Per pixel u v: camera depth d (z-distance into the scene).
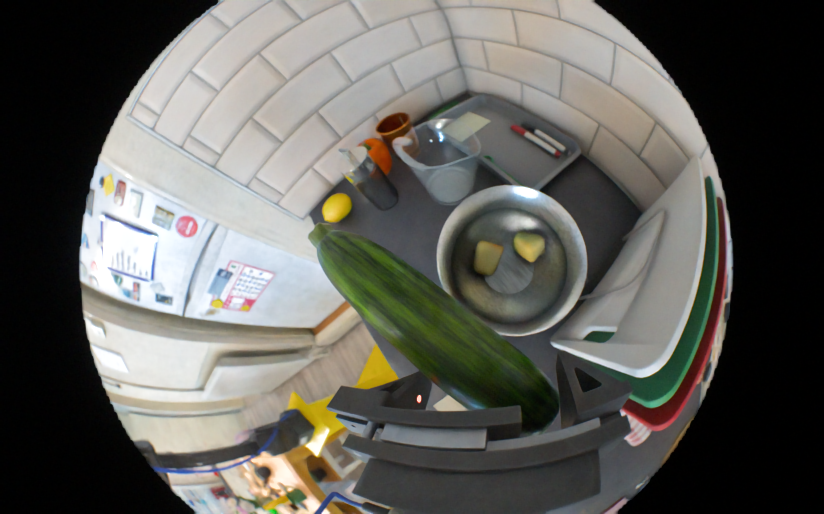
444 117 0.406
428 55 0.295
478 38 0.220
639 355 0.056
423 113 0.448
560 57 0.132
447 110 0.397
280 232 0.492
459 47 0.283
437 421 0.058
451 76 0.371
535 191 0.227
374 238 0.411
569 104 0.216
